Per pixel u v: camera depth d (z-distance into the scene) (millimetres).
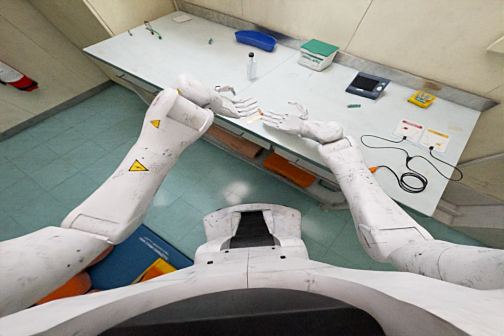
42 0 1011
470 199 1162
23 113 1524
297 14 759
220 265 155
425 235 283
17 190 1345
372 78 707
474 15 517
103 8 851
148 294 93
